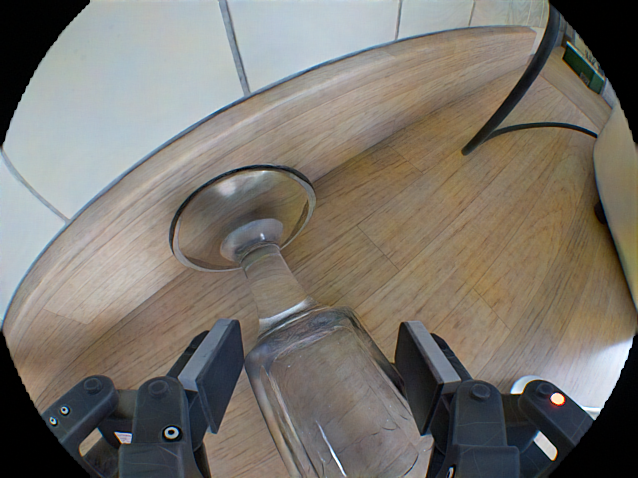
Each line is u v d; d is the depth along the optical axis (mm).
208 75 95
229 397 74
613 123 116
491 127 110
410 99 180
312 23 103
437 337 83
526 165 189
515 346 127
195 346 76
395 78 150
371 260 158
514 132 208
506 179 182
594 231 156
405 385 79
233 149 118
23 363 80
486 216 168
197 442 50
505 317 136
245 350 138
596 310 126
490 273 149
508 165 189
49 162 66
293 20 96
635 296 98
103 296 120
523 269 148
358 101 148
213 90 102
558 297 137
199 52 84
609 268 139
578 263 145
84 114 67
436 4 129
